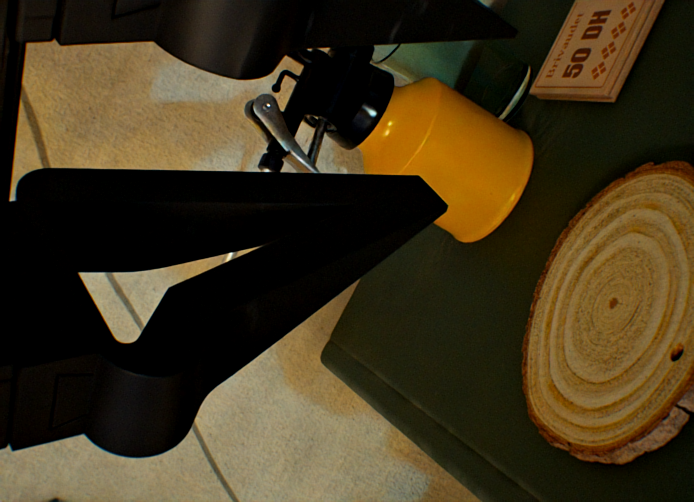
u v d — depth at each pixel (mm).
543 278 442
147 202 180
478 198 507
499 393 446
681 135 419
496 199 509
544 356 415
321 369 674
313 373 672
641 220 401
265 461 670
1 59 114
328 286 181
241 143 636
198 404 168
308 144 650
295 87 497
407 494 707
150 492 648
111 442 159
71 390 154
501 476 417
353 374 578
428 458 708
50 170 182
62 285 161
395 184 198
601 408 369
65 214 179
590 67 494
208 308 163
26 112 593
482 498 423
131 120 613
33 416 153
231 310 163
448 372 491
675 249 375
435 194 197
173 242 188
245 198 186
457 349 494
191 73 621
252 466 668
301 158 489
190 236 188
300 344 667
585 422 373
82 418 160
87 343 152
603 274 406
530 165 513
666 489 334
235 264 172
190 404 161
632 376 363
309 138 650
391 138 500
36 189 178
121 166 615
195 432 652
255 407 663
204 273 169
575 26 527
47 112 597
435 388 494
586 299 408
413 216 191
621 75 474
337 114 496
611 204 424
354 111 492
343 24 140
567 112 509
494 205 510
